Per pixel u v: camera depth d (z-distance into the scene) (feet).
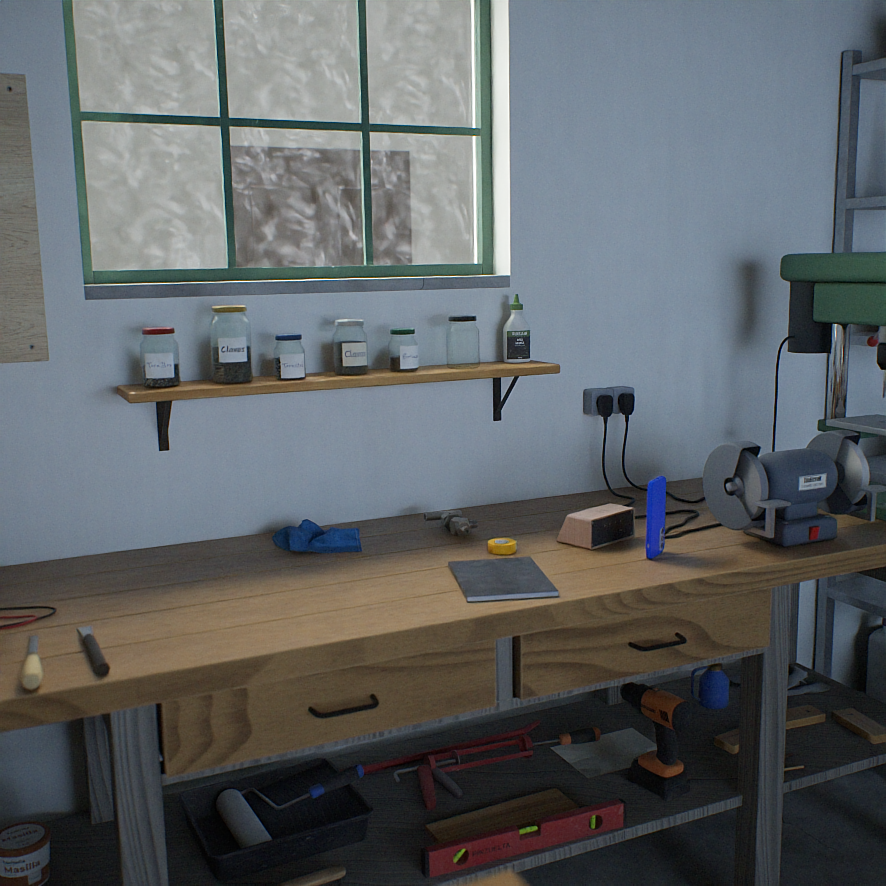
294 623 5.773
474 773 7.764
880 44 9.597
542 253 8.421
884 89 9.699
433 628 5.729
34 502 7.048
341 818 6.868
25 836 6.464
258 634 5.610
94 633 5.672
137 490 7.328
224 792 7.159
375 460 8.069
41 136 6.730
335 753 8.301
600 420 8.903
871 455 10.338
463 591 6.197
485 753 8.077
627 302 8.840
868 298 7.889
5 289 6.721
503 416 8.493
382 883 6.406
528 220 8.322
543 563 6.832
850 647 10.619
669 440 9.247
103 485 7.224
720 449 7.131
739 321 9.382
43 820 7.394
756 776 7.220
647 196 8.766
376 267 8.148
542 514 8.153
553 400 8.673
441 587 6.365
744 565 6.707
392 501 8.183
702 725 8.493
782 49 9.133
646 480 9.206
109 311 7.069
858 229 9.821
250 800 7.255
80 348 7.025
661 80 8.654
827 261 8.164
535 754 8.046
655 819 7.081
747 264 9.324
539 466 8.711
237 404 7.541
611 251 8.696
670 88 8.703
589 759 7.947
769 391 9.654
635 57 8.516
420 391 8.144
